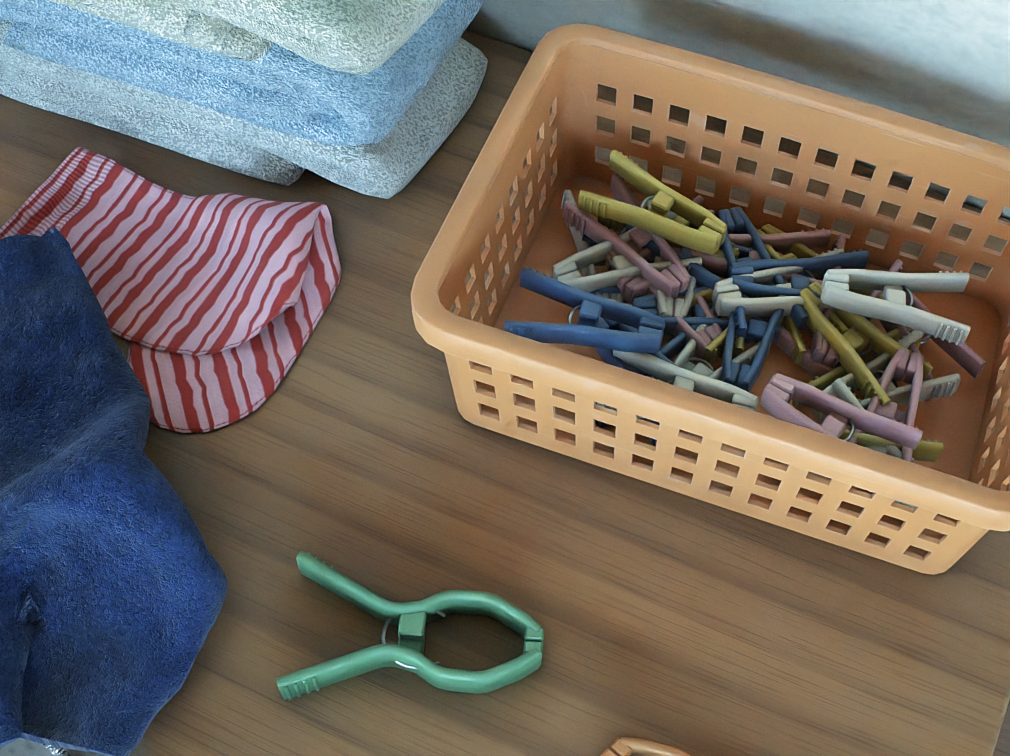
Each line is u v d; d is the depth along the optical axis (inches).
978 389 22.04
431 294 19.12
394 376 22.35
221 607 19.63
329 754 18.95
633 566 20.52
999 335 22.55
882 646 19.77
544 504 21.09
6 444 21.26
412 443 21.68
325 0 19.59
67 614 19.39
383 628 19.63
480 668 19.66
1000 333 22.52
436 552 20.66
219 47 21.50
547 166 23.17
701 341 21.73
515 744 19.04
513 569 20.50
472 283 20.88
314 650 19.80
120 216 24.08
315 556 19.99
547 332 20.80
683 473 21.23
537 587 20.34
